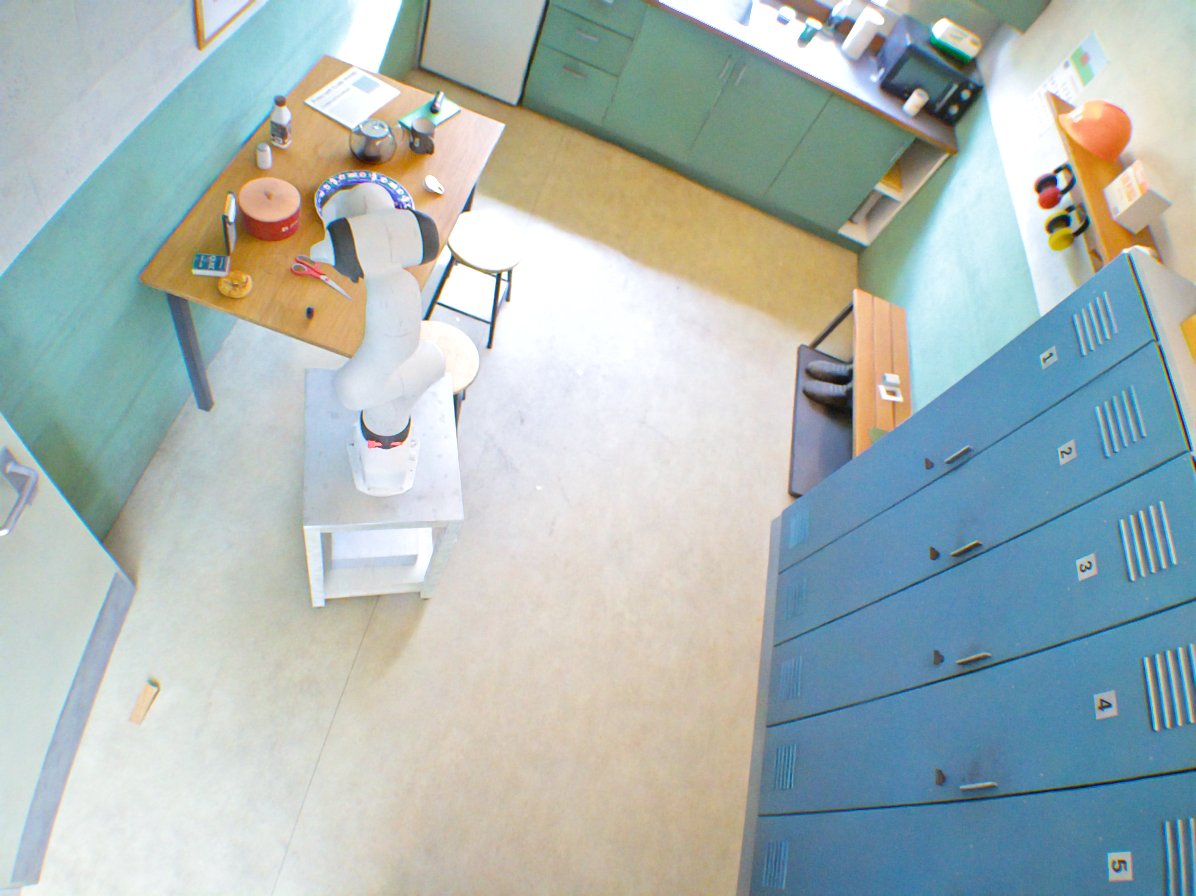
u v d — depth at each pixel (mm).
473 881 2055
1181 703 1139
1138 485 1391
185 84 1685
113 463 2041
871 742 1921
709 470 3103
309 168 2182
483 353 2983
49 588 1511
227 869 1843
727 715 2594
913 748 1756
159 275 1830
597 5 3251
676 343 3399
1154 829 1092
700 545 2903
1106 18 2619
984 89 3425
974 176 3274
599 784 2322
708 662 2669
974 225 3146
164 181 1774
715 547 2924
